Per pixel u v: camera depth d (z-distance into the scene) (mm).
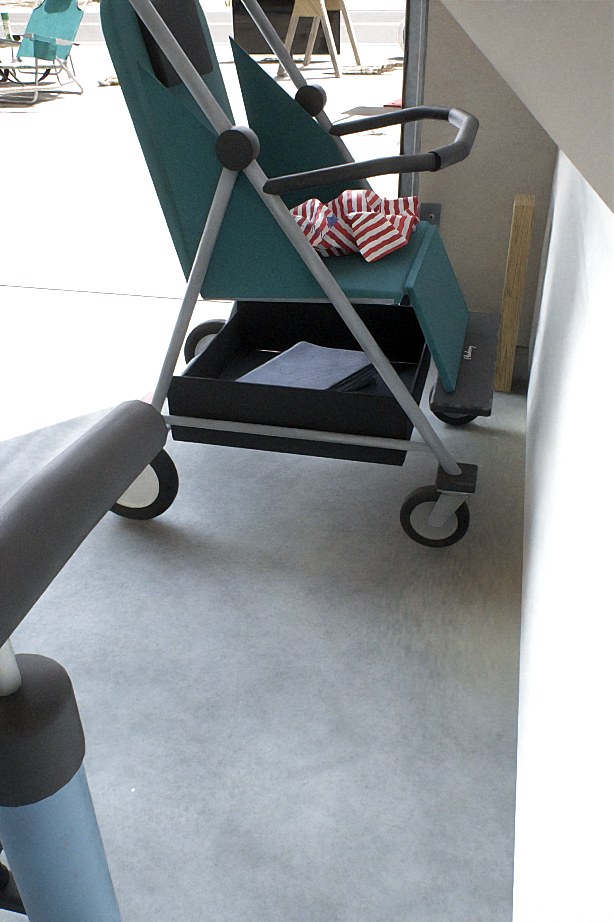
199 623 1167
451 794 924
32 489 299
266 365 1462
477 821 895
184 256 1187
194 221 1139
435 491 1249
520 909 745
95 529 1363
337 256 1267
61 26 5597
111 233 2824
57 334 2073
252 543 1324
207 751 979
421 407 1709
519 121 1710
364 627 1155
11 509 288
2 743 280
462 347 1345
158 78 1137
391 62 6594
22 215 3041
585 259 842
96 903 352
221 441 1330
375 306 1537
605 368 601
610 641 455
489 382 1252
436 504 1248
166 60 1141
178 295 2297
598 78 141
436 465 1516
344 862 857
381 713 1024
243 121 4684
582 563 603
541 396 1284
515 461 1521
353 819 899
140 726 1012
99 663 1104
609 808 405
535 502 1148
